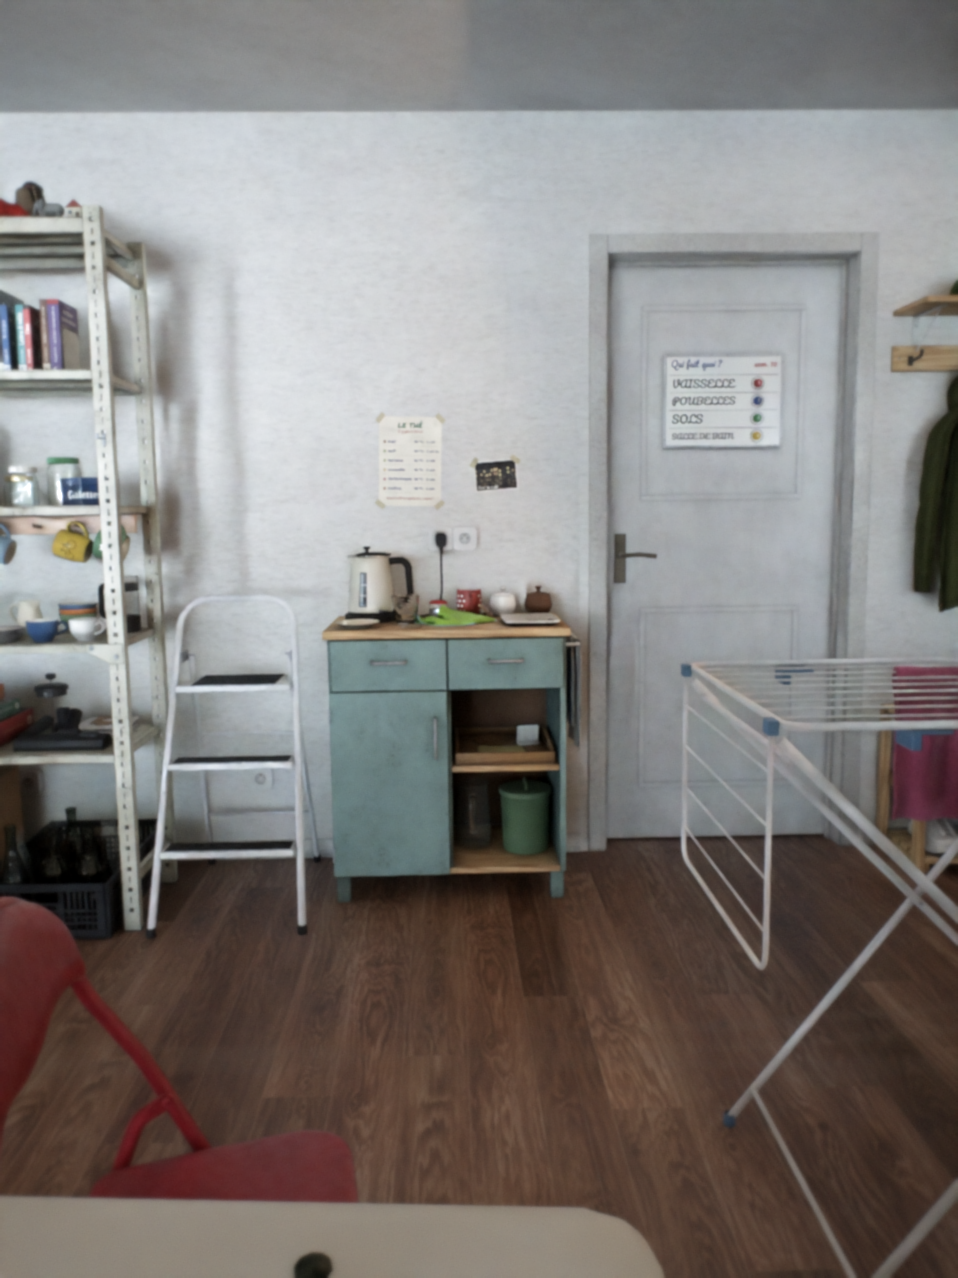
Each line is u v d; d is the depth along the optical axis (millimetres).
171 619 3337
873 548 3369
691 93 3047
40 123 3133
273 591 3334
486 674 2937
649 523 3446
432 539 3289
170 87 2955
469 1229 130
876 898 3024
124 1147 1246
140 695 3366
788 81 2970
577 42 2705
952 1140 1868
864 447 3317
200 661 3357
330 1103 2011
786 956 2642
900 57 2821
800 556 3473
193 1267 124
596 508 3319
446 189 3189
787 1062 2137
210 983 2533
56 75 2865
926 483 3256
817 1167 1796
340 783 2967
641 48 2745
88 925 2792
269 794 3421
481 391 3271
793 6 2526
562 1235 129
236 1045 2235
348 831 2985
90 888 2774
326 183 3177
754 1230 1642
